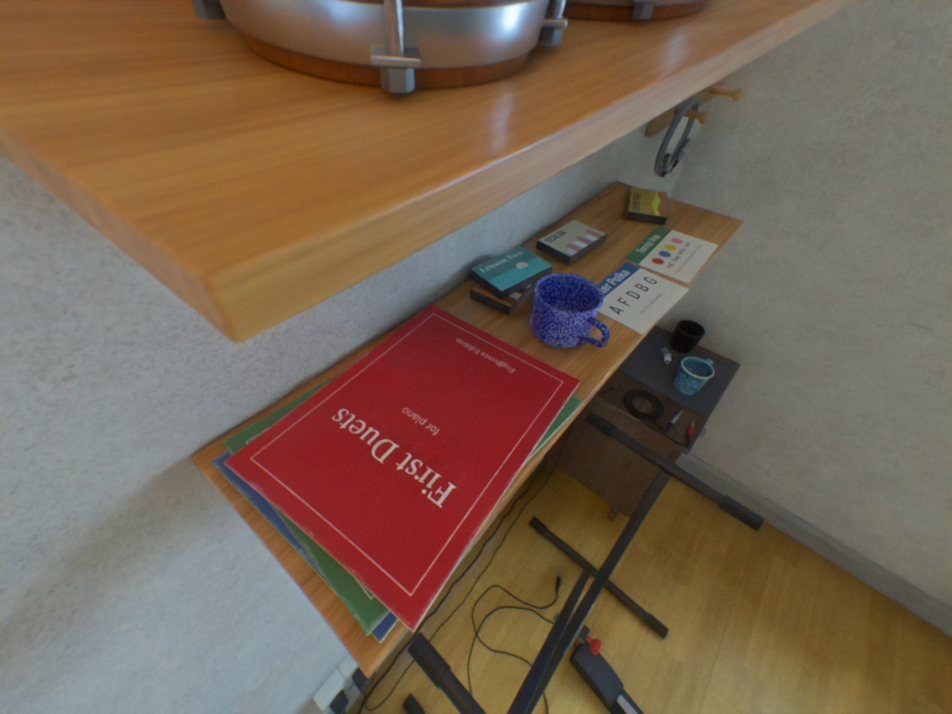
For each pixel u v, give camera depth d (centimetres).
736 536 173.4
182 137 13.4
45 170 12.5
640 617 150.1
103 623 46.9
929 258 112.2
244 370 43.5
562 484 182.4
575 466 164.4
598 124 18.7
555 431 46.9
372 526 38.1
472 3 17.3
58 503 37.0
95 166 11.7
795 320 135.7
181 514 47.0
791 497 167.8
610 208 86.9
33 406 32.2
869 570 162.6
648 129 94.3
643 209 83.5
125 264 31.7
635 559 164.0
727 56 27.3
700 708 137.2
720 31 29.3
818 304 130.1
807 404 146.4
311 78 18.4
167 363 37.4
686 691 139.5
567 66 22.5
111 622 47.6
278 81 17.8
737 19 32.1
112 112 14.1
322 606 35.2
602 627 148.4
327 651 99.8
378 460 42.5
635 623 150.1
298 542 37.8
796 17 35.0
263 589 66.5
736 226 83.6
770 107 115.4
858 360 131.6
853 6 100.4
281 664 84.3
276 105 15.9
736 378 156.3
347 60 17.4
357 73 18.0
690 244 78.1
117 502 40.8
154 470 41.8
